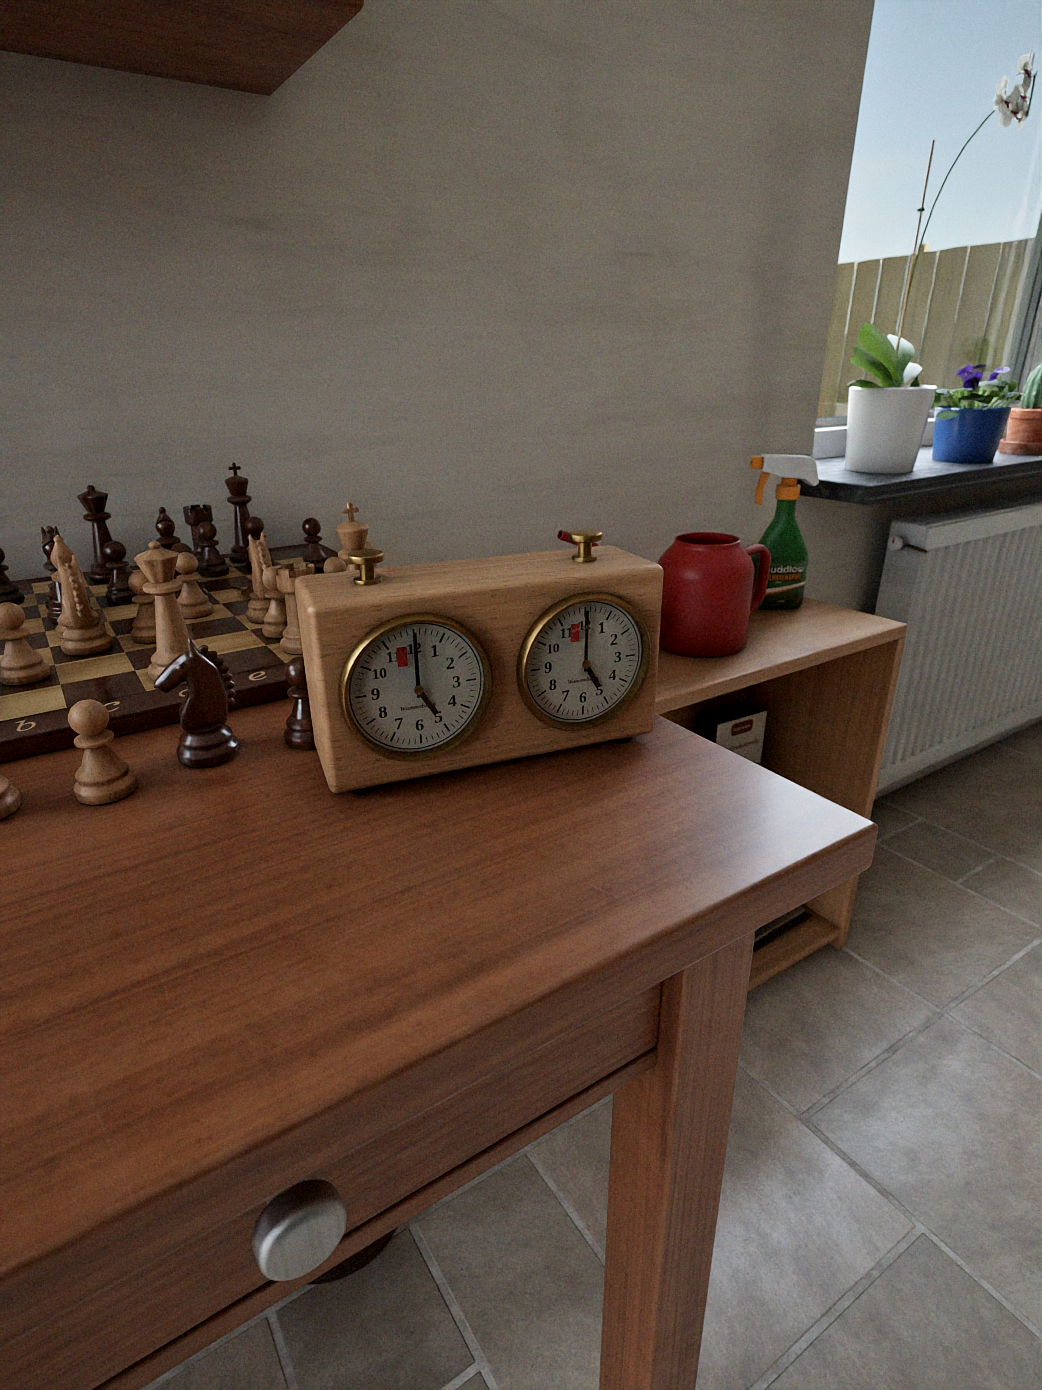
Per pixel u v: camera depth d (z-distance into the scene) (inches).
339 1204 10.22
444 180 32.26
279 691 18.44
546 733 15.15
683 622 38.24
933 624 57.29
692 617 37.94
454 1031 9.22
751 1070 43.18
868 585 58.69
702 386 43.44
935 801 69.06
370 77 29.59
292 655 19.81
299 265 30.32
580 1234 35.19
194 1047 9.07
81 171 25.88
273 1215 9.86
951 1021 46.16
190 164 27.41
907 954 51.37
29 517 28.18
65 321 26.92
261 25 22.32
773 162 41.11
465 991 9.80
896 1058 43.78
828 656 39.92
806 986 48.85
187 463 30.42
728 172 39.77
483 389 36.25
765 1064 43.49
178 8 21.25
